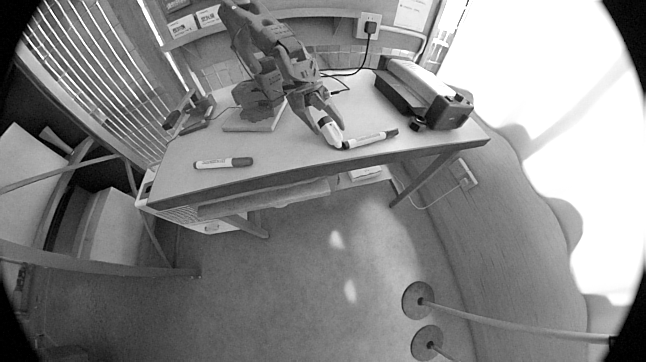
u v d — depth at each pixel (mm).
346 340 621
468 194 650
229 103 389
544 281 220
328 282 799
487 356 355
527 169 261
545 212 260
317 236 942
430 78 318
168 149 300
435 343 536
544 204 265
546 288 203
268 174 257
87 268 169
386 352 565
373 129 319
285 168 263
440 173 840
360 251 891
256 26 146
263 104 312
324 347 601
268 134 309
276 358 555
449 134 327
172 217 560
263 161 272
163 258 556
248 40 182
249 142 298
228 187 252
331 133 269
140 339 431
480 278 557
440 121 289
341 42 407
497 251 474
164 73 323
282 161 271
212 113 361
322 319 688
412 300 700
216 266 814
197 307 661
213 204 325
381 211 1025
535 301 232
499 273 446
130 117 2059
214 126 334
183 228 926
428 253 861
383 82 385
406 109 371
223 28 234
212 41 300
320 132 310
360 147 290
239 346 571
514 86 237
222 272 798
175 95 407
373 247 902
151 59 263
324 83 435
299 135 306
